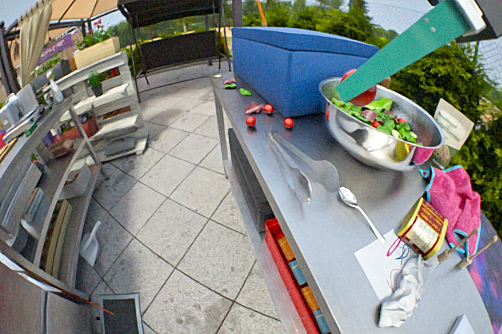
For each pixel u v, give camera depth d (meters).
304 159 0.406
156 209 1.279
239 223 1.206
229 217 1.240
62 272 0.635
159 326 0.696
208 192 1.399
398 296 0.181
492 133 0.469
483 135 0.508
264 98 0.680
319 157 0.439
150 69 2.960
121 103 1.543
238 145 1.048
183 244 1.086
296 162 0.427
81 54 1.031
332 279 0.235
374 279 0.223
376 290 0.209
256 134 0.511
